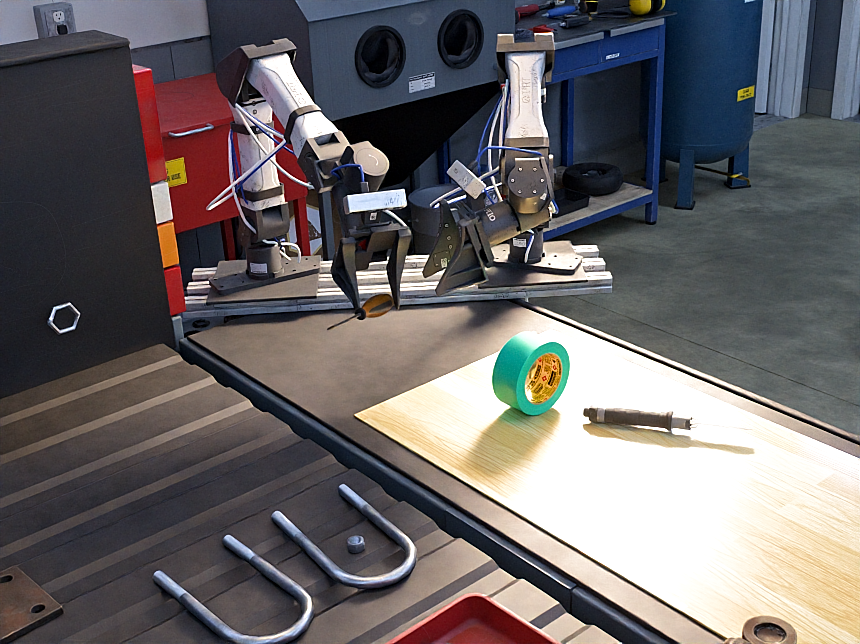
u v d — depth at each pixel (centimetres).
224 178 328.8
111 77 174.9
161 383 179.8
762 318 399.6
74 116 172.9
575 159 527.5
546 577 133.1
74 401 177.1
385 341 190.1
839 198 509.9
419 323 196.0
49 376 183.2
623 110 539.2
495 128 488.1
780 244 462.6
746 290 422.3
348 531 141.1
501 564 139.6
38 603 129.5
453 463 153.8
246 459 159.1
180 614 128.0
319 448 159.5
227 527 143.1
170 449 162.5
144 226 186.3
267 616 127.7
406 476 152.7
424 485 150.0
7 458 161.6
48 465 158.6
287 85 181.1
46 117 170.2
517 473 150.9
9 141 167.6
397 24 358.9
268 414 169.1
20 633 125.7
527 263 206.0
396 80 365.4
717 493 144.5
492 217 168.8
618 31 433.7
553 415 164.4
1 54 166.7
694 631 121.6
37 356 180.8
